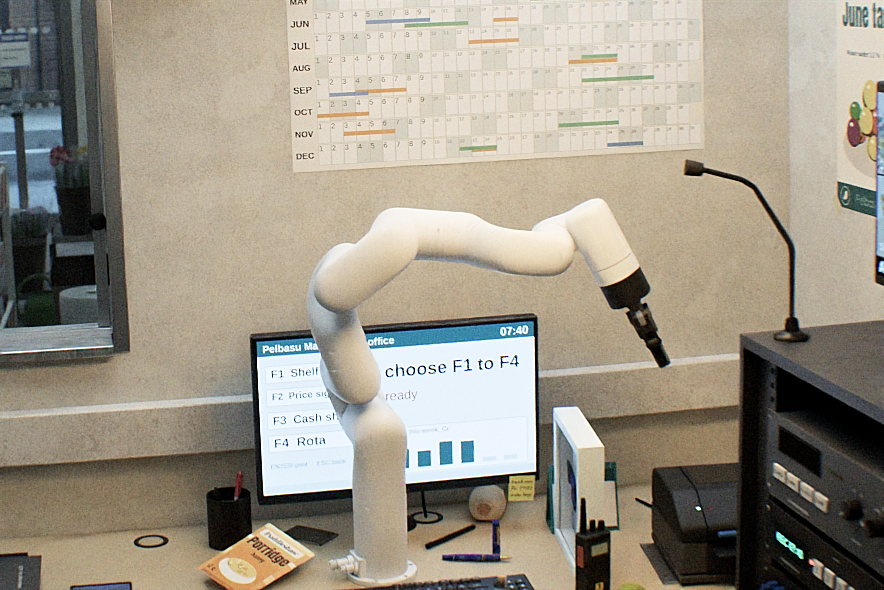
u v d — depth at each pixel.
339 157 2.954
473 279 3.019
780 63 3.064
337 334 2.592
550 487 2.870
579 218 2.484
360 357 2.607
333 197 2.962
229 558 2.697
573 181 3.027
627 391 3.041
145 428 2.910
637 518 2.909
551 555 2.746
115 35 2.870
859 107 2.779
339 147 2.952
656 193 3.055
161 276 2.931
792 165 3.078
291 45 2.918
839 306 2.899
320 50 2.927
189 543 2.888
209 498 2.846
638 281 2.492
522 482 2.873
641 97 3.028
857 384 1.983
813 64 2.958
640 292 2.490
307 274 2.971
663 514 2.679
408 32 2.947
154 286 2.931
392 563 2.650
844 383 1.992
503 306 3.034
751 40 3.050
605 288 2.504
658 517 2.720
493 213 3.011
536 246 2.452
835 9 2.852
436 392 2.830
